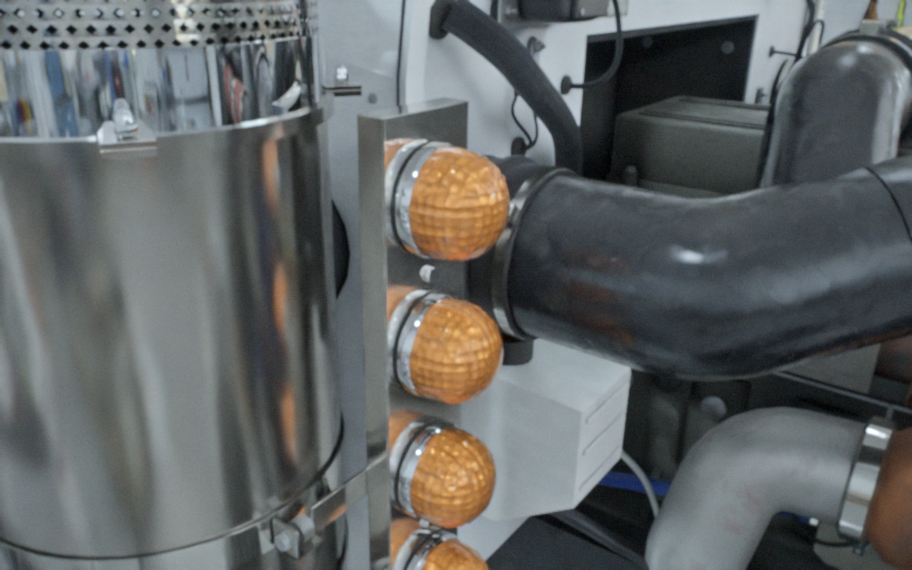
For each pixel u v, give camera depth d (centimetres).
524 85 81.2
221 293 56.2
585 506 136.1
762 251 67.3
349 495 70.7
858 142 72.3
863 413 121.6
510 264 78.1
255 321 59.0
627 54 183.4
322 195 64.4
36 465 57.4
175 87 49.8
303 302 63.3
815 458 91.8
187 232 53.3
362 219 62.4
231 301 57.0
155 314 54.1
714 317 68.2
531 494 94.3
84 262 51.4
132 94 48.6
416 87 76.4
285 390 63.5
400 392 68.3
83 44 75.8
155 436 57.4
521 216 77.7
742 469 95.2
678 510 100.5
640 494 149.3
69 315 52.6
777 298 66.9
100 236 51.0
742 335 68.3
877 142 72.8
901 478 86.3
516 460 93.4
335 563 77.5
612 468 150.2
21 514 59.8
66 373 54.2
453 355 64.0
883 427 91.2
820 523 117.9
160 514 59.9
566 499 92.7
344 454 77.5
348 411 93.2
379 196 60.6
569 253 74.5
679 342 70.2
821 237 66.8
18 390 55.0
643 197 75.5
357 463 95.6
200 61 50.2
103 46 76.6
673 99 149.9
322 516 68.1
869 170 70.6
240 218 55.5
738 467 95.5
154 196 51.4
